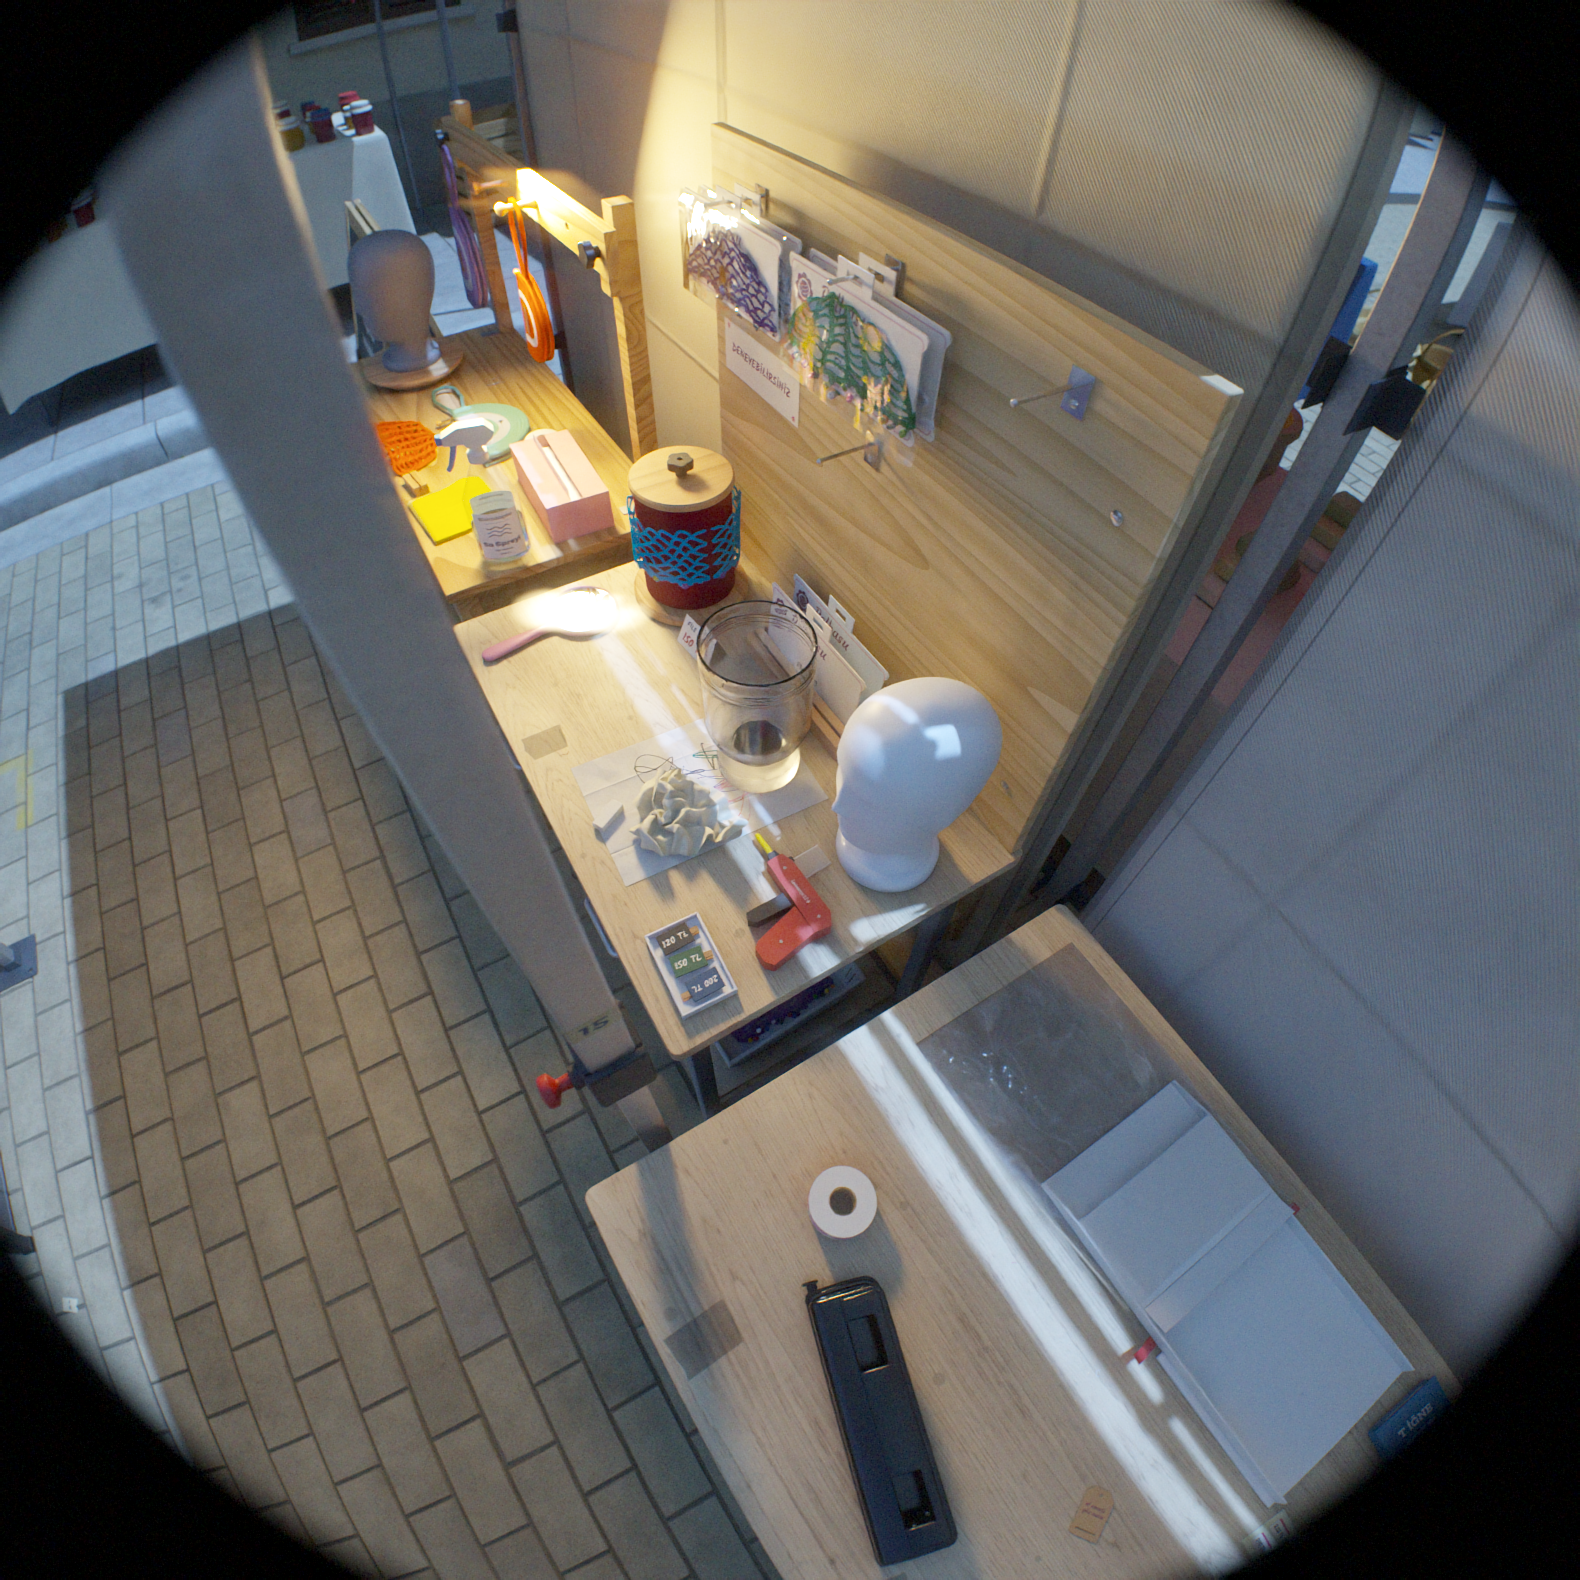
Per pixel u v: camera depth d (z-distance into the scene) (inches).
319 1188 57.04
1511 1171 25.41
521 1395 49.81
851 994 60.89
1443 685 22.30
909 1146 33.67
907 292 30.00
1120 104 22.77
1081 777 39.99
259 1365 49.26
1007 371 27.49
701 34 39.05
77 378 124.58
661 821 40.25
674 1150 33.32
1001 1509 25.65
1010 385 27.67
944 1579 24.18
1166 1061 36.00
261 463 7.40
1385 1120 30.48
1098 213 25.51
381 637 9.63
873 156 33.18
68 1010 63.78
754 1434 27.18
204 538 103.01
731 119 40.59
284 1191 56.71
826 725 44.41
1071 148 25.09
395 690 10.31
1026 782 37.18
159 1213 54.73
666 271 55.34
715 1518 45.88
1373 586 23.04
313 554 8.39
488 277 69.80
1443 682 22.26
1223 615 27.91
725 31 37.29
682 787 41.40
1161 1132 33.80
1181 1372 27.91
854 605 44.37
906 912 38.99
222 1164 57.48
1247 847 32.01
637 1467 47.70
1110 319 23.21
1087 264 26.89
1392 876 26.45
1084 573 28.55
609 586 52.54
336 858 74.32
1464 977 25.16
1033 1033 36.74
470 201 64.72
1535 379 16.60
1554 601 18.51
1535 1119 23.97
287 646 90.81
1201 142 21.30
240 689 86.69
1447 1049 26.70
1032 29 23.79
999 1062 35.90
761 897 39.26
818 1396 28.01
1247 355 23.54
